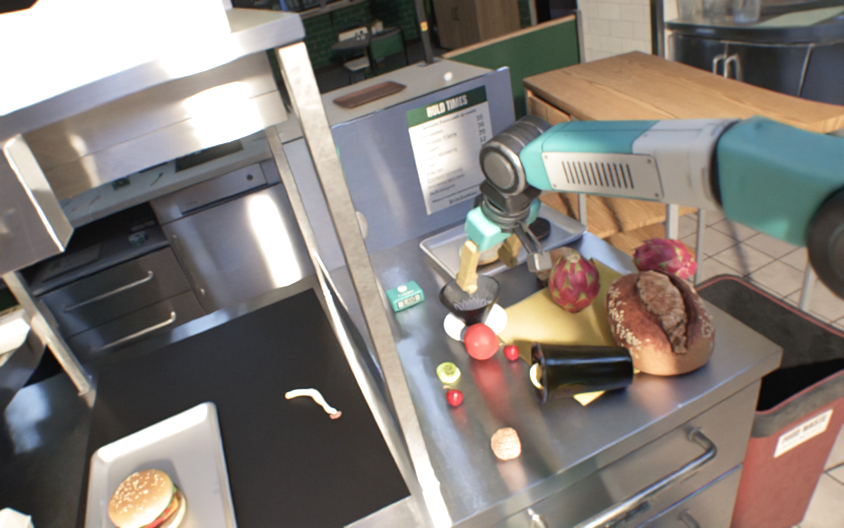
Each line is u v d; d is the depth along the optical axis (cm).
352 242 58.0
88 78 45.3
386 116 124.5
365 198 131.7
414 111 126.3
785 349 132.7
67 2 46.3
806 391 107.3
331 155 53.1
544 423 82.2
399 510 75.6
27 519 83.7
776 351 82.1
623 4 300.4
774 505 131.7
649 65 195.0
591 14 329.4
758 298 136.1
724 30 249.0
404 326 110.5
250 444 92.6
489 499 73.7
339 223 56.5
